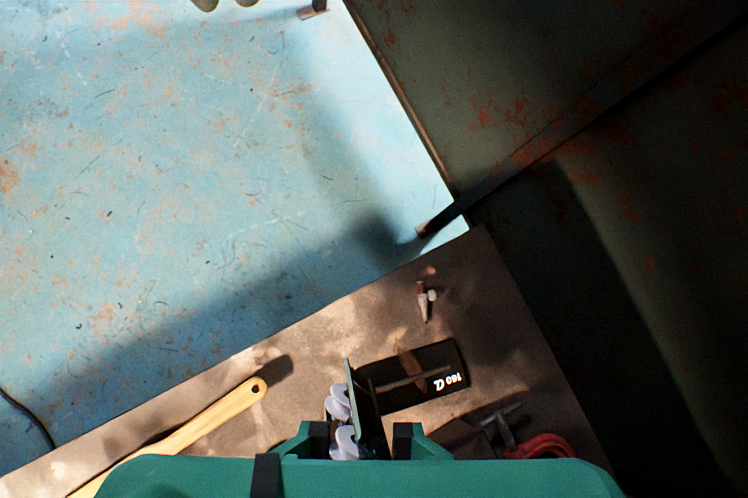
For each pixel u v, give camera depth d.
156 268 1.374
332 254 1.457
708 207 0.608
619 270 0.833
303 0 1.565
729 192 0.570
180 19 1.493
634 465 1.081
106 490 0.178
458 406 0.595
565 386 0.619
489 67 0.901
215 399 0.554
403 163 1.533
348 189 1.494
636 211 0.732
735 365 0.679
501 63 0.863
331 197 1.482
